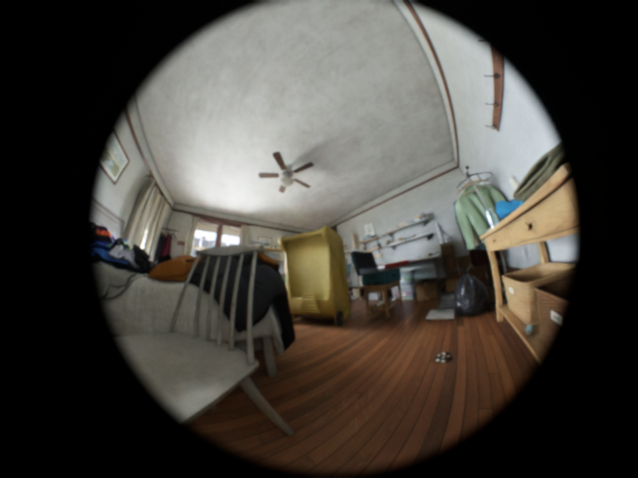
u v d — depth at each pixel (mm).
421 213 2349
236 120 1116
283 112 1206
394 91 989
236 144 1456
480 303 697
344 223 4262
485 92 303
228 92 748
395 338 886
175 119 670
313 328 1364
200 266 468
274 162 1987
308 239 1822
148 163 822
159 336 134
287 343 689
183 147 1088
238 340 448
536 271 296
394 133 1602
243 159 1758
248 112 1075
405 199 2807
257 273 621
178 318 295
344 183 2786
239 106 960
